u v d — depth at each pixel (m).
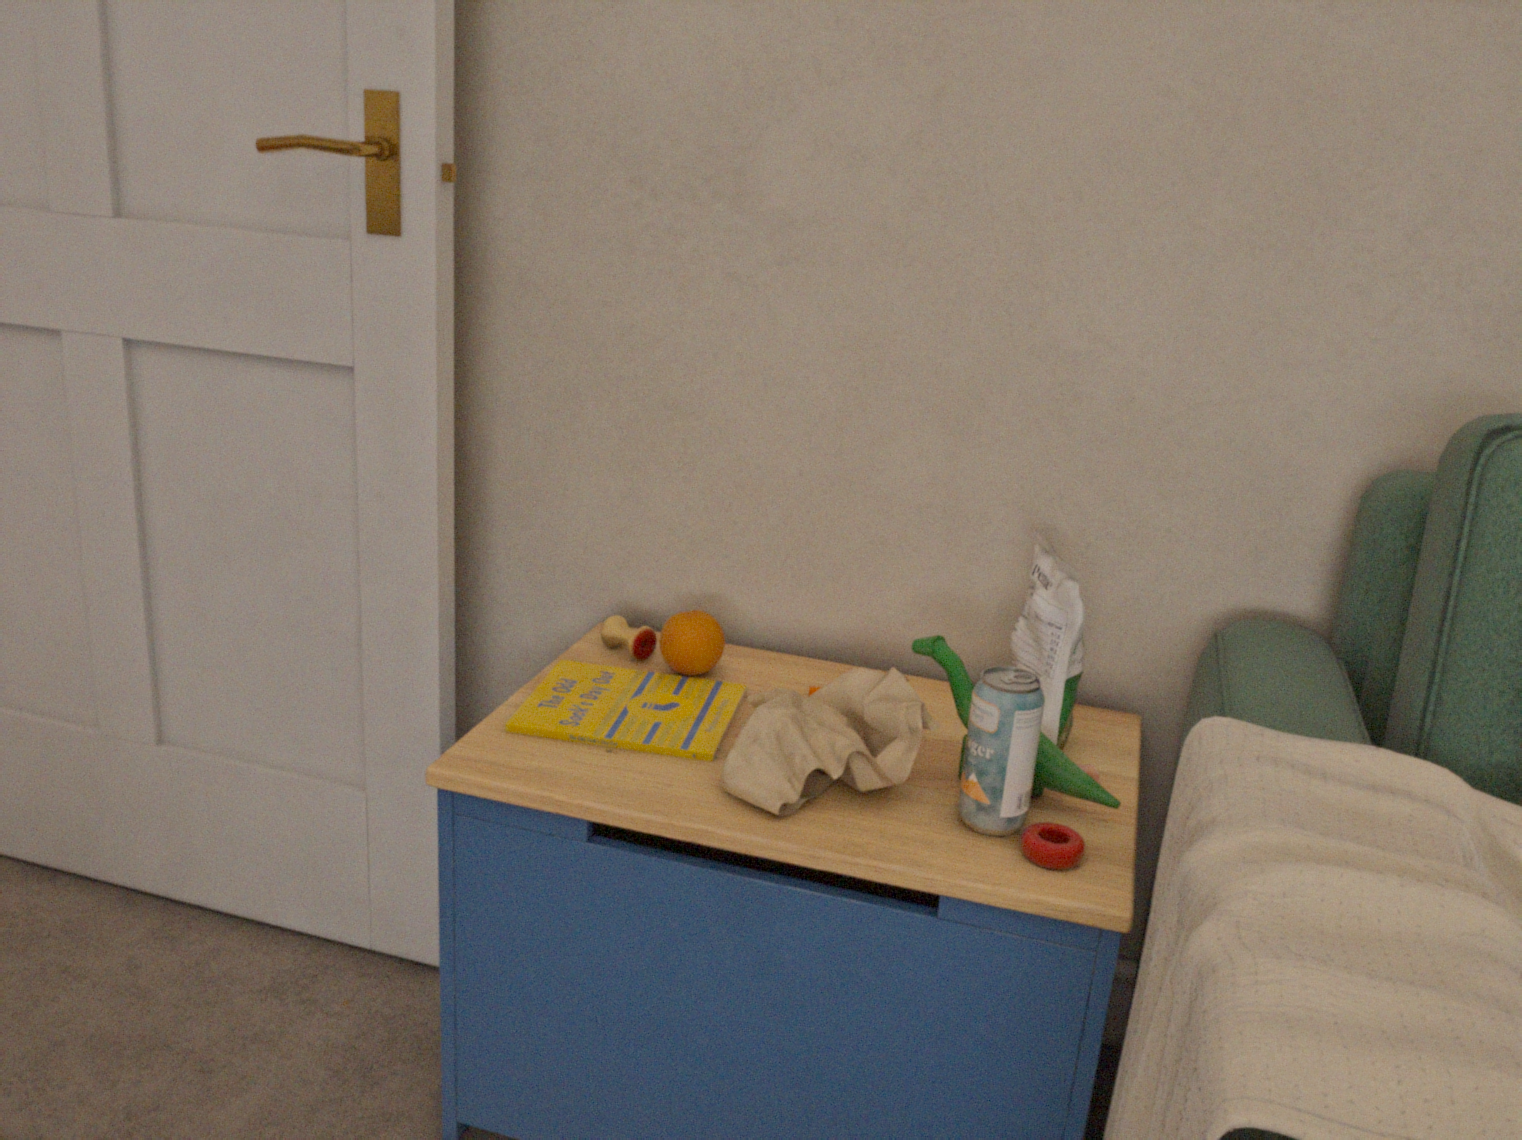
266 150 1.389
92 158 1.518
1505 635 1.113
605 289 1.590
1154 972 0.963
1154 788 1.581
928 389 1.518
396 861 1.692
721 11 1.459
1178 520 1.483
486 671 1.793
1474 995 0.756
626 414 1.629
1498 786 1.125
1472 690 1.132
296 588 1.629
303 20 1.413
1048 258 1.440
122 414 1.610
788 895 1.233
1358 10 1.292
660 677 1.511
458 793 1.304
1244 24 1.323
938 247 1.469
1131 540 1.504
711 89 1.487
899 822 1.254
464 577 1.760
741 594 1.656
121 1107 1.454
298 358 1.519
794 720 1.265
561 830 1.282
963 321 1.485
